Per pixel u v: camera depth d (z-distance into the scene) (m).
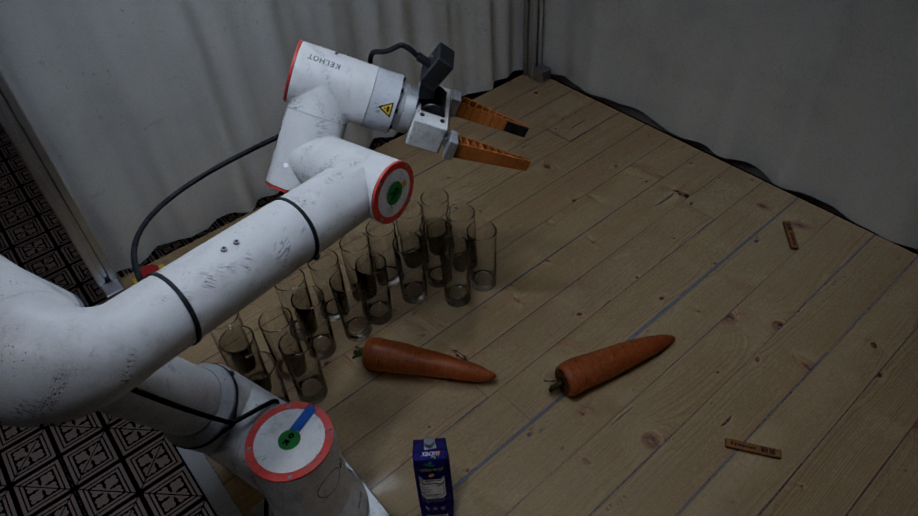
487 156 0.869
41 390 0.529
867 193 1.397
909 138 1.282
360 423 1.151
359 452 1.111
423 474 0.935
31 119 1.200
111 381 0.557
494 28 1.863
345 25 1.527
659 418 1.126
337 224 0.745
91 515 2.021
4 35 1.105
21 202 3.192
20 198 3.216
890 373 1.166
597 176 1.616
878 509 0.995
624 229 1.473
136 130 1.333
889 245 1.393
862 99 1.329
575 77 1.921
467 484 1.059
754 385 1.163
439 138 0.854
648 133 1.736
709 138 1.662
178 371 0.820
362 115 0.845
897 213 1.363
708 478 1.045
